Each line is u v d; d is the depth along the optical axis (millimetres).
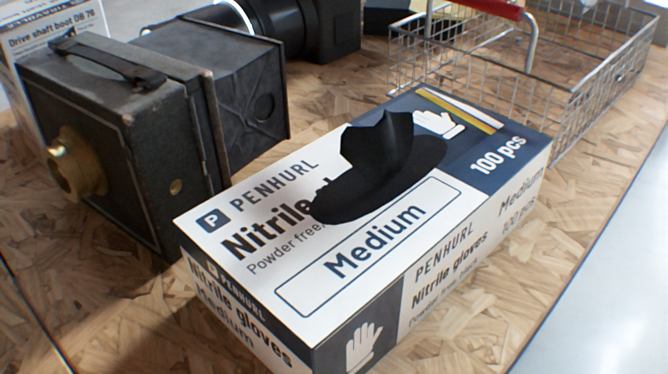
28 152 463
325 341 222
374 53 613
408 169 315
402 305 270
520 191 336
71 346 292
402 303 269
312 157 327
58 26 409
